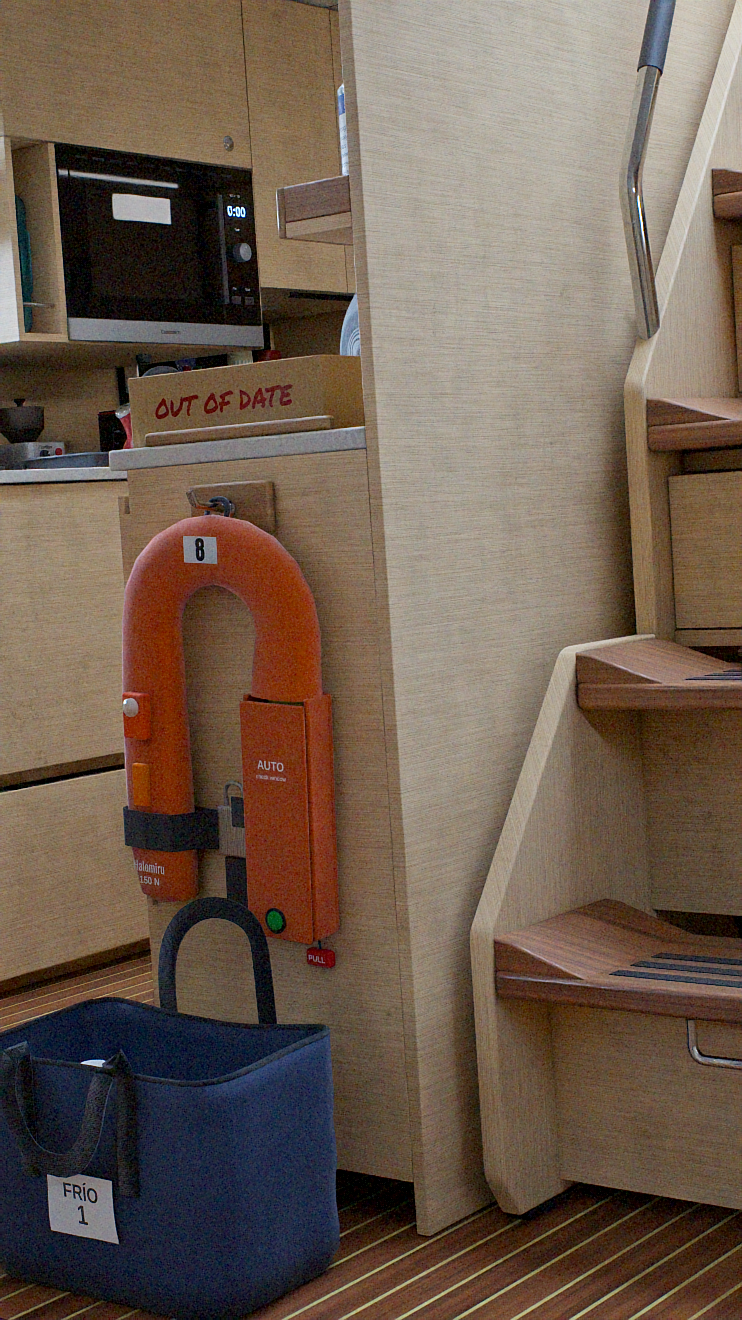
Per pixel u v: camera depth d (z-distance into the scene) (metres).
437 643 2.333
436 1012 2.327
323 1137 2.203
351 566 2.290
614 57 2.645
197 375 2.435
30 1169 2.205
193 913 2.363
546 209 2.517
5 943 3.630
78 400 4.969
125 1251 2.140
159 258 4.467
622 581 2.651
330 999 2.368
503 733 2.436
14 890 3.648
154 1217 2.105
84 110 4.283
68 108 4.247
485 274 2.414
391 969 2.310
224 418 2.416
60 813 3.736
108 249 4.346
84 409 4.984
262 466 2.354
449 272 2.357
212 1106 2.064
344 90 2.234
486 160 2.417
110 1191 2.134
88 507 3.797
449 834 2.349
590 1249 2.245
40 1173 2.203
